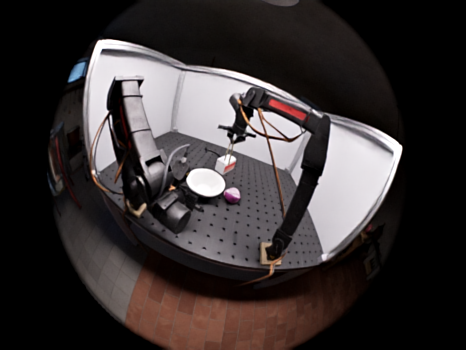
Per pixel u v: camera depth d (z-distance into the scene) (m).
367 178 0.241
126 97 0.141
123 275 0.395
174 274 0.682
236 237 0.401
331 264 0.760
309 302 0.463
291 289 0.696
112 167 0.426
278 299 0.606
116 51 0.144
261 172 0.913
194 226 0.389
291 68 1.420
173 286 0.579
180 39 1.242
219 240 0.373
